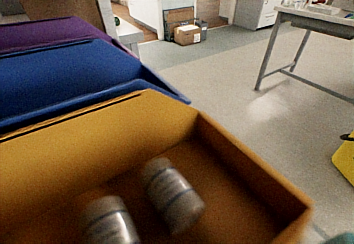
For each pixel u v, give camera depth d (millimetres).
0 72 277
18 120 168
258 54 2753
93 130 191
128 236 165
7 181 170
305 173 1239
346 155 1181
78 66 334
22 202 193
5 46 411
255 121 1633
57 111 186
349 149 1155
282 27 3797
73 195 229
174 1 2977
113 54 356
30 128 155
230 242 197
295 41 3172
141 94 199
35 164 176
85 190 237
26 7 470
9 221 197
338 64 2494
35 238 199
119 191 240
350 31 1181
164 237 200
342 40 3205
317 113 1715
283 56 2697
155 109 224
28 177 180
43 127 160
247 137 1488
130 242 162
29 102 322
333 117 1672
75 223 211
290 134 1513
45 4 488
